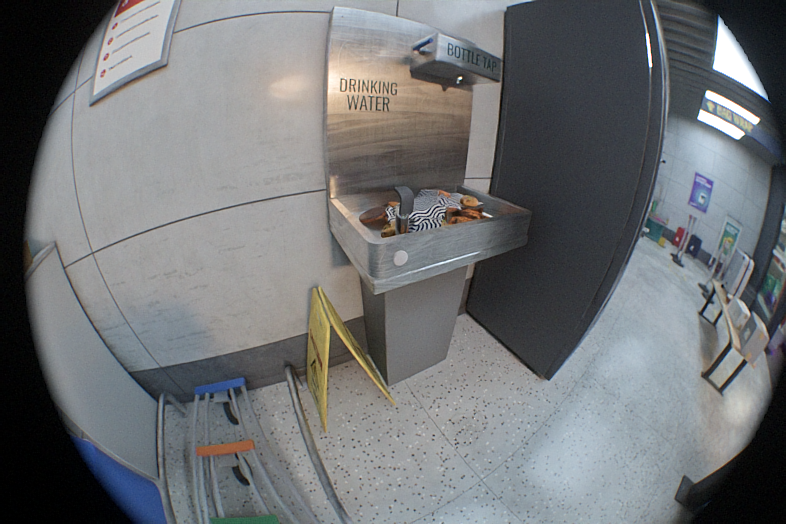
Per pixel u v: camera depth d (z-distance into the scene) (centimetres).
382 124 65.1
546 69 63.2
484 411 90.2
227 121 44.4
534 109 75.5
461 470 65.3
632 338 119.4
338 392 96.2
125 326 39.6
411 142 73.1
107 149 20.2
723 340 76.8
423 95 66.5
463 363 116.0
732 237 155.7
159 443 29.8
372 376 75.5
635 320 135.8
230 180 52.6
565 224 79.0
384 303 74.3
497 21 66.0
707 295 144.6
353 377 104.9
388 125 66.2
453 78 65.2
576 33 44.7
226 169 50.5
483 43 69.9
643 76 33.1
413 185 81.5
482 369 112.2
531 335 103.5
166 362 55.6
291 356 92.5
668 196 325.6
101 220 25.8
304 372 100.1
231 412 64.9
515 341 113.7
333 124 57.7
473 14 60.3
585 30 41.1
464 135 82.4
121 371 35.6
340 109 56.5
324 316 61.0
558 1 41.1
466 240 55.7
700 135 189.0
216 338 68.1
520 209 71.2
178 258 50.3
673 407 58.4
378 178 73.3
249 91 43.8
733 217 153.0
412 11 51.7
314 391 81.9
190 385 65.8
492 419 86.1
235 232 59.7
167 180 40.0
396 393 99.0
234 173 52.4
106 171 22.7
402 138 70.8
